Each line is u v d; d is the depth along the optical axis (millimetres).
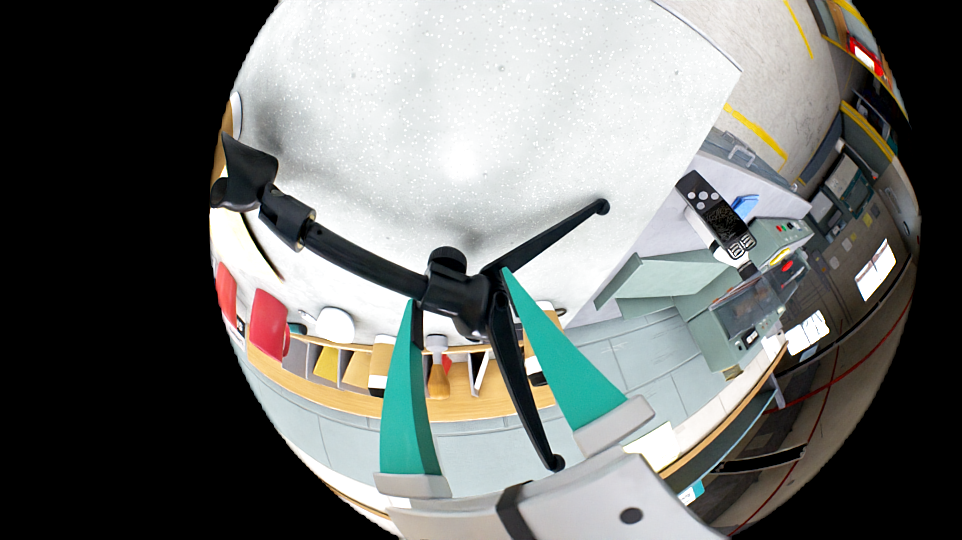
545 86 104
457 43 76
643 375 636
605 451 50
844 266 2437
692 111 137
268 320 99
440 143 109
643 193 189
